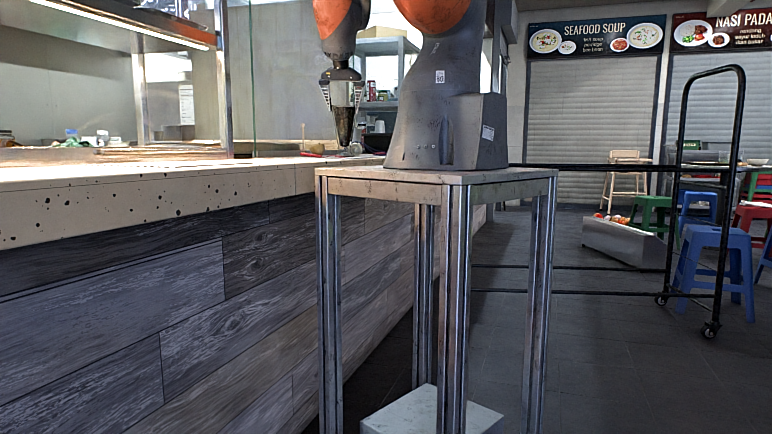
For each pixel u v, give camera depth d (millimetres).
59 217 571
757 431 1524
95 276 779
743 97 2083
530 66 6969
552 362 2005
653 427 1542
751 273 2475
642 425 1553
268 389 1301
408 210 2522
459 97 934
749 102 6220
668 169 2158
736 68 2109
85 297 763
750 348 2158
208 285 1044
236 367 1157
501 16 5381
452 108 938
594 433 1508
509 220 5888
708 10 6098
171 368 952
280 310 1338
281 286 1336
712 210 4666
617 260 3833
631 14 6490
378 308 2144
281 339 1352
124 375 844
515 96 7101
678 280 2712
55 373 723
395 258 2348
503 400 1701
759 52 6110
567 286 3105
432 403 1204
